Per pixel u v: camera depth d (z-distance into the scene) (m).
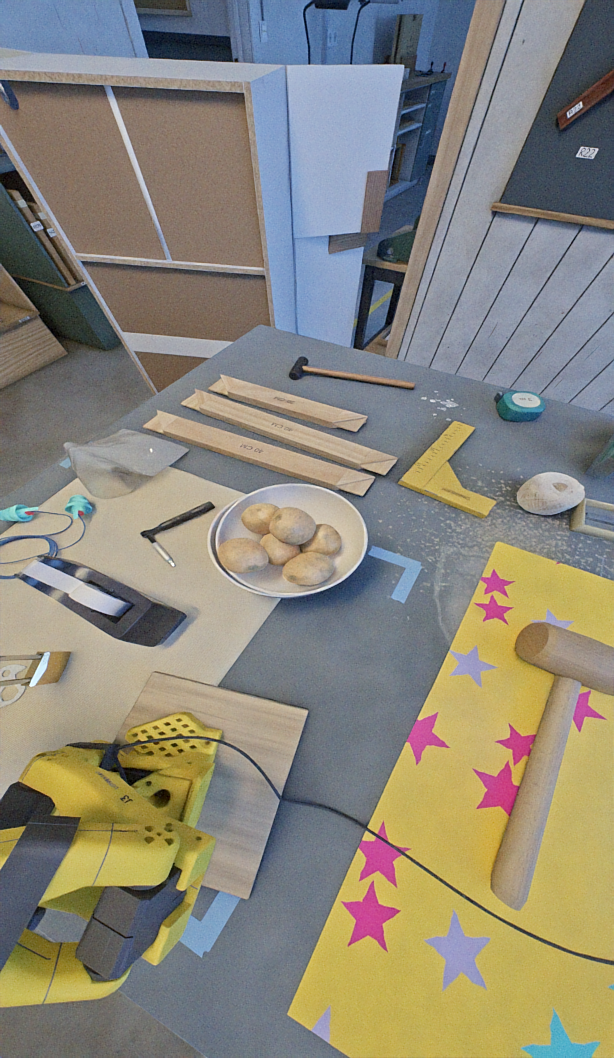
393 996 0.255
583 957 0.266
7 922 0.134
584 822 0.310
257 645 0.390
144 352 1.326
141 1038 0.752
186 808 0.252
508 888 0.269
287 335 0.736
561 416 0.612
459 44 3.675
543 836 0.305
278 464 0.515
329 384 0.648
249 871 0.283
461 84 0.797
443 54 3.772
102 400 1.887
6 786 0.316
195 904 0.279
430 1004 0.253
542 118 0.788
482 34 0.728
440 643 0.395
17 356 1.901
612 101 0.732
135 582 0.426
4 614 0.401
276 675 0.373
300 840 0.301
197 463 0.535
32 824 0.155
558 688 0.339
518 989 0.258
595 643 0.342
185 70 0.703
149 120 0.717
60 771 0.214
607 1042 0.245
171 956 0.264
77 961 0.145
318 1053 0.241
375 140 0.940
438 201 0.997
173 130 0.727
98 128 0.739
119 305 1.144
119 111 0.710
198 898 0.281
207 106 0.688
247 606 0.412
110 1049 0.744
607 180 0.830
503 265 1.074
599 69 0.705
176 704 0.347
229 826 0.298
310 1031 0.246
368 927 0.274
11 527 0.465
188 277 1.024
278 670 0.376
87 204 0.877
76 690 0.360
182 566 0.438
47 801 0.219
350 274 1.320
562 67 0.720
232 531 0.377
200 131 0.723
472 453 0.558
